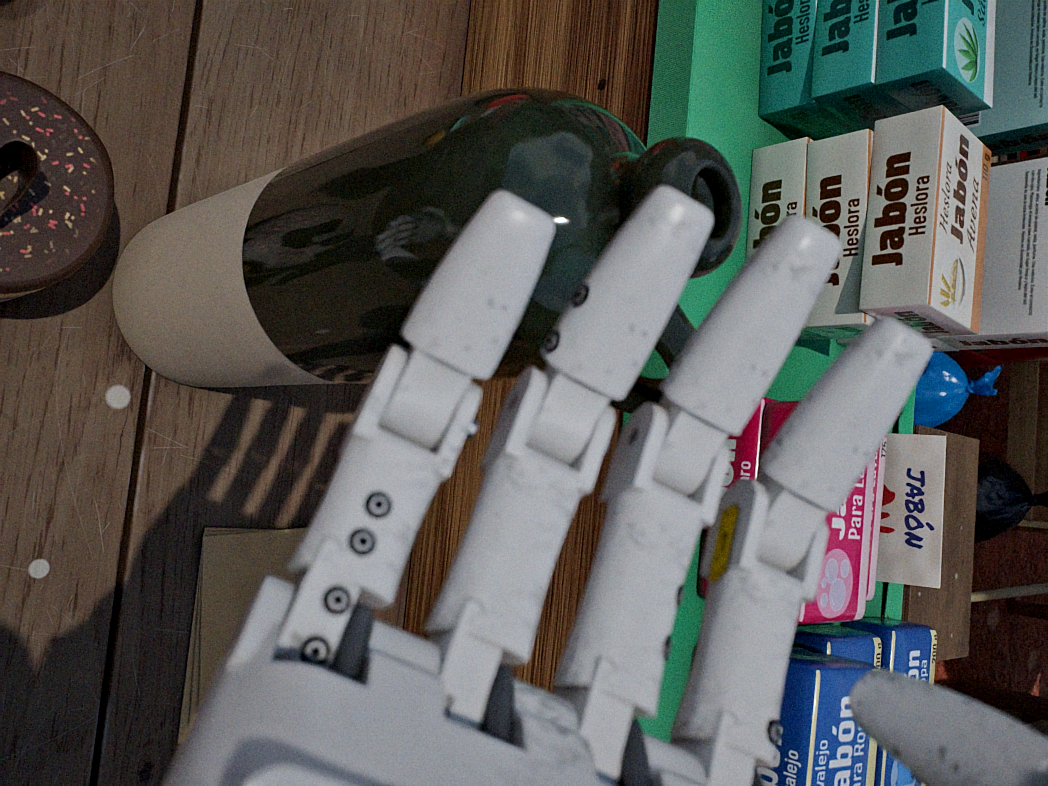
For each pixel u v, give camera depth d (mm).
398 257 247
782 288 127
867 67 416
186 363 399
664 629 123
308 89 500
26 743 403
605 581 125
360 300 267
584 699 116
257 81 479
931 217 385
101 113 426
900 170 400
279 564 482
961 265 402
